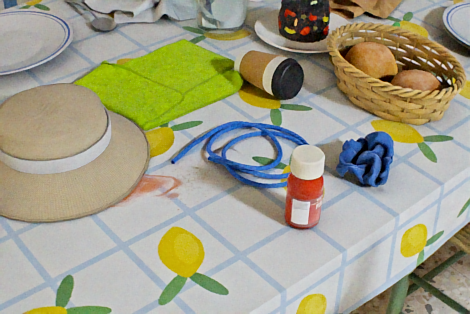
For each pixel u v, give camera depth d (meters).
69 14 1.348
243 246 0.837
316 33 1.236
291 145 1.004
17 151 0.866
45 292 0.767
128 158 0.937
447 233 1.023
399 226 0.899
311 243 0.842
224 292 0.776
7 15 1.303
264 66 1.078
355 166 0.929
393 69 1.122
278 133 1.017
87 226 0.859
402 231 0.912
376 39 1.183
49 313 0.743
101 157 0.912
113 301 0.761
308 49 1.215
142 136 0.995
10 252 0.817
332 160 0.976
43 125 0.882
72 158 0.875
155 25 1.307
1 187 0.880
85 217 0.872
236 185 0.929
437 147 1.006
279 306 0.787
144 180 0.933
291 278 0.795
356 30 1.177
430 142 1.016
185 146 0.997
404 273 0.971
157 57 1.197
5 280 0.779
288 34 1.244
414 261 0.977
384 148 0.948
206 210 0.888
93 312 0.747
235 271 0.803
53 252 0.820
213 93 1.109
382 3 1.371
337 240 0.847
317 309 0.854
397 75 1.076
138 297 0.767
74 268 0.800
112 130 0.958
